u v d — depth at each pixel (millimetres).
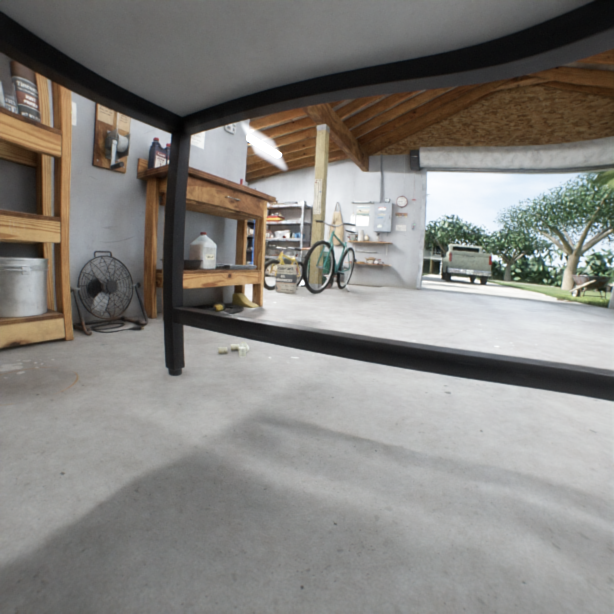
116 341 1249
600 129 4229
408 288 6099
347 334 673
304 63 559
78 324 1434
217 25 455
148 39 487
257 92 683
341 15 425
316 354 1282
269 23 449
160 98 697
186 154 856
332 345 664
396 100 4421
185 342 1334
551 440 596
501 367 504
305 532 379
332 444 621
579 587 307
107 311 1560
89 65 558
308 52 522
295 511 421
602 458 533
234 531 372
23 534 330
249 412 746
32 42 490
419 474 512
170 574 297
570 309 3914
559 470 495
